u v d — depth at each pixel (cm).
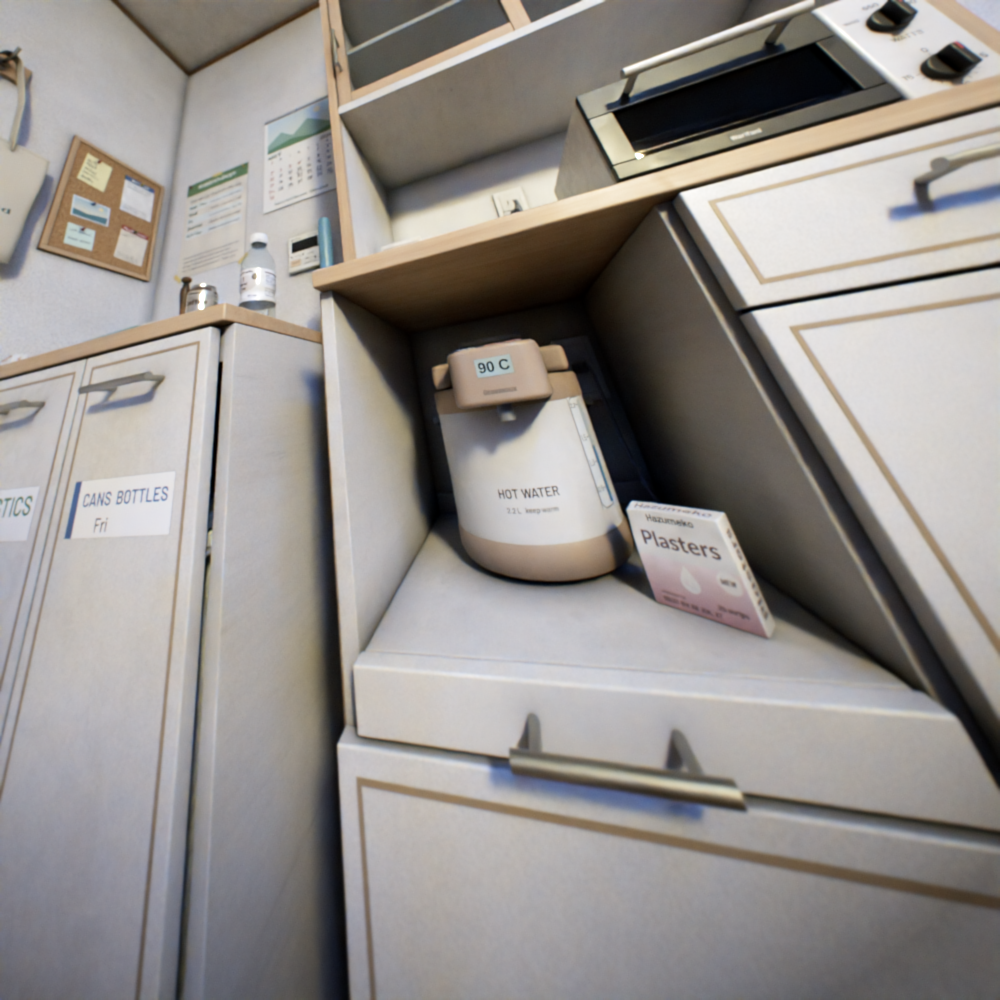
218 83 148.7
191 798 30.1
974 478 19.7
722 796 17.2
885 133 26.8
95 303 97.0
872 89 35.6
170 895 24.9
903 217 24.6
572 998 18.5
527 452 37.4
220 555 33.7
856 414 22.1
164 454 37.9
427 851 22.2
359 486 36.3
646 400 47.3
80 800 28.7
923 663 19.3
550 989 18.9
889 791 17.4
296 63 132.5
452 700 24.4
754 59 40.9
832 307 24.3
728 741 19.7
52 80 101.5
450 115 70.8
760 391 25.6
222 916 25.8
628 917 18.8
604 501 36.4
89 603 34.8
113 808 27.7
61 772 30.1
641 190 31.6
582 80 67.1
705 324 29.8
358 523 34.1
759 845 18.1
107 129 114.3
